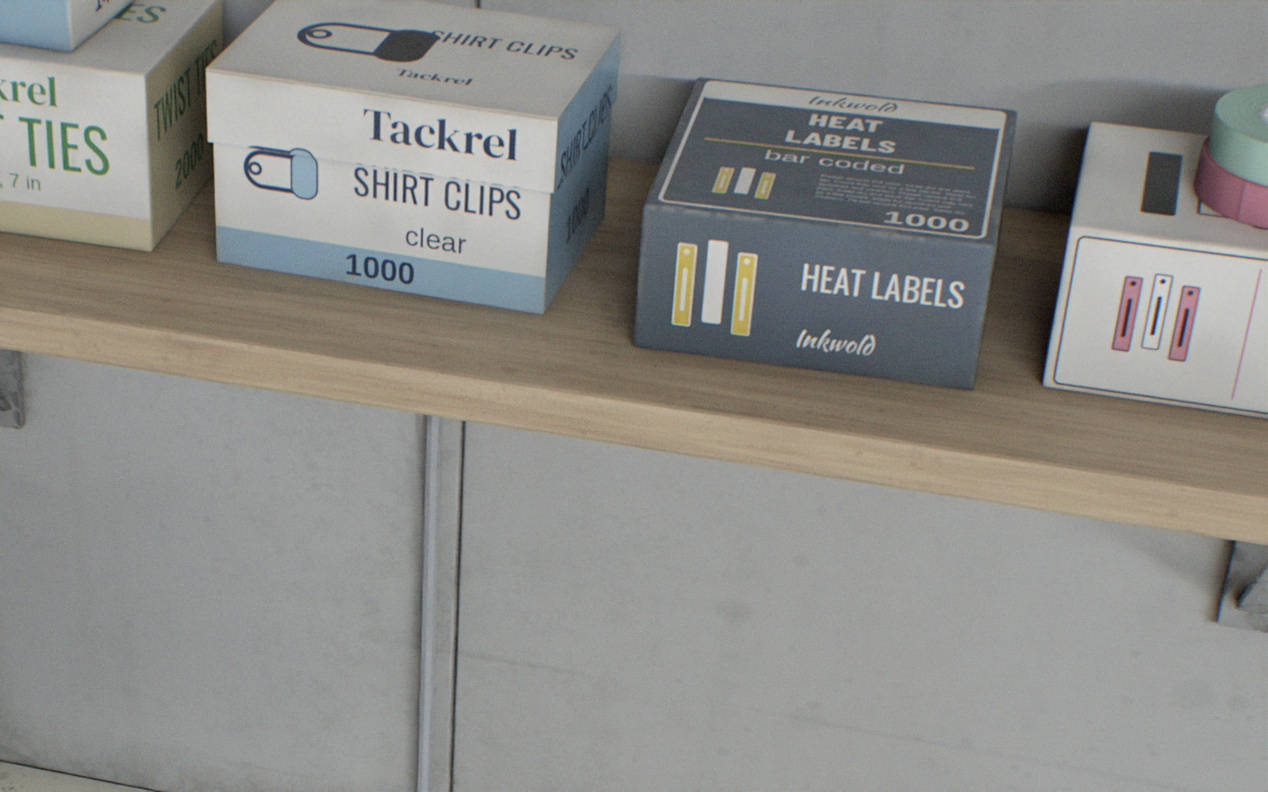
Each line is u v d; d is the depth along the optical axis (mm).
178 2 1010
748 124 956
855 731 1188
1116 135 938
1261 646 1106
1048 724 1157
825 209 896
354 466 1190
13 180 988
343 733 1275
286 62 946
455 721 1253
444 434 1167
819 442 885
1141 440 879
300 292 963
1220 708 1128
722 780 1224
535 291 947
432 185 938
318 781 1296
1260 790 1144
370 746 1275
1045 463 866
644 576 1177
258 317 946
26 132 975
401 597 1222
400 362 919
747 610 1170
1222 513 856
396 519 1199
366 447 1183
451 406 919
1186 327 881
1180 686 1127
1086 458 869
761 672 1186
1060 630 1130
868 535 1132
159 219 990
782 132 950
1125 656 1127
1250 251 862
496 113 913
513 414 913
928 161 930
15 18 965
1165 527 865
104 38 978
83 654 1296
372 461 1186
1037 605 1127
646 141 1064
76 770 1339
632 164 1060
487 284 952
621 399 899
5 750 1346
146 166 969
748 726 1204
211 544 1237
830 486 1125
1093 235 874
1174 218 881
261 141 949
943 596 1138
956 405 897
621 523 1165
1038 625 1132
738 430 891
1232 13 971
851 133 950
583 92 937
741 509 1143
